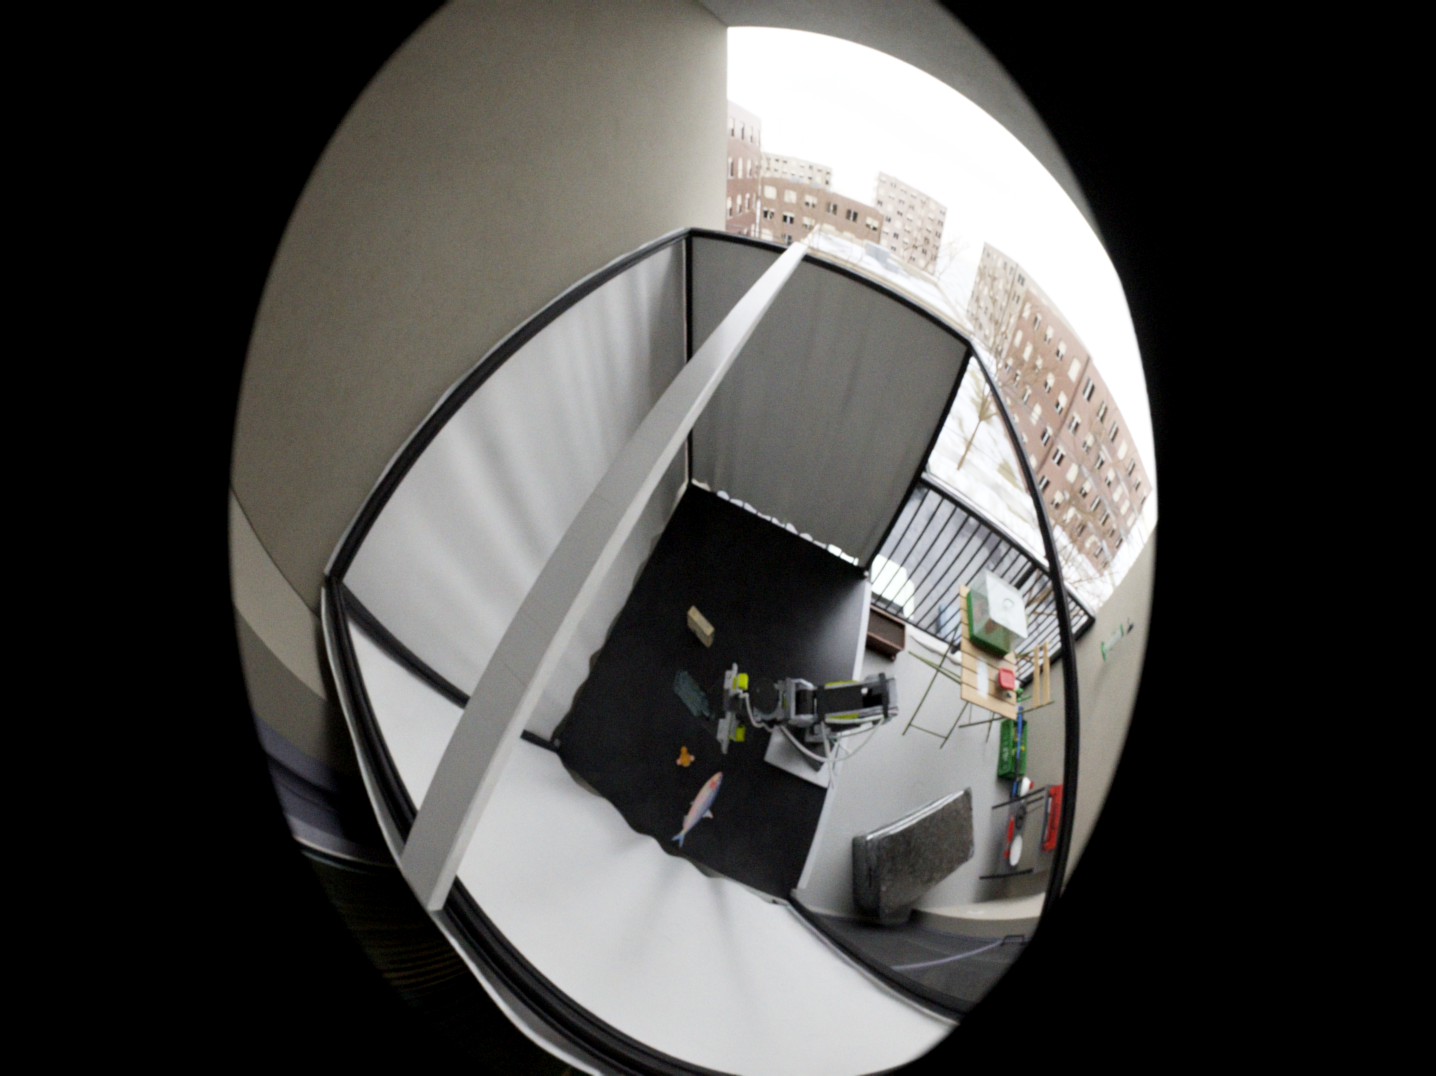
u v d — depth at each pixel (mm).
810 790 841
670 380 1077
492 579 551
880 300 677
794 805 821
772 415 1105
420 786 176
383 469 288
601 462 828
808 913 502
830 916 1020
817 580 1249
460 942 71
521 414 525
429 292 280
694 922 354
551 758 826
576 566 193
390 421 283
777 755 901
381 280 196
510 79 203
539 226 419
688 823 796
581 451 725
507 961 73
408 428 318
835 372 889
